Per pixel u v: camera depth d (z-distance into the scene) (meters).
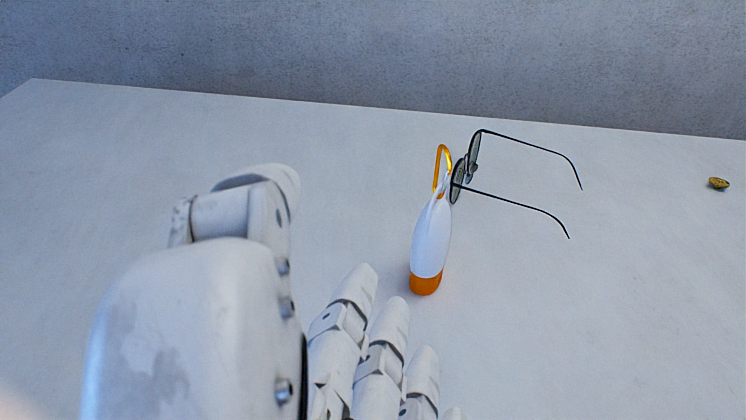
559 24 0.880
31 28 0.949
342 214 0.592
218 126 0.738
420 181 0.655
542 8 0.868
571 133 0.780
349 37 0.918
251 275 0.059
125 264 0.510
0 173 0.619
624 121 0.968
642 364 0.448
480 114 0.981
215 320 0.054
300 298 0.487
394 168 0.675
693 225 0.612
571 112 0.966
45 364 0.416
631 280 0.531
